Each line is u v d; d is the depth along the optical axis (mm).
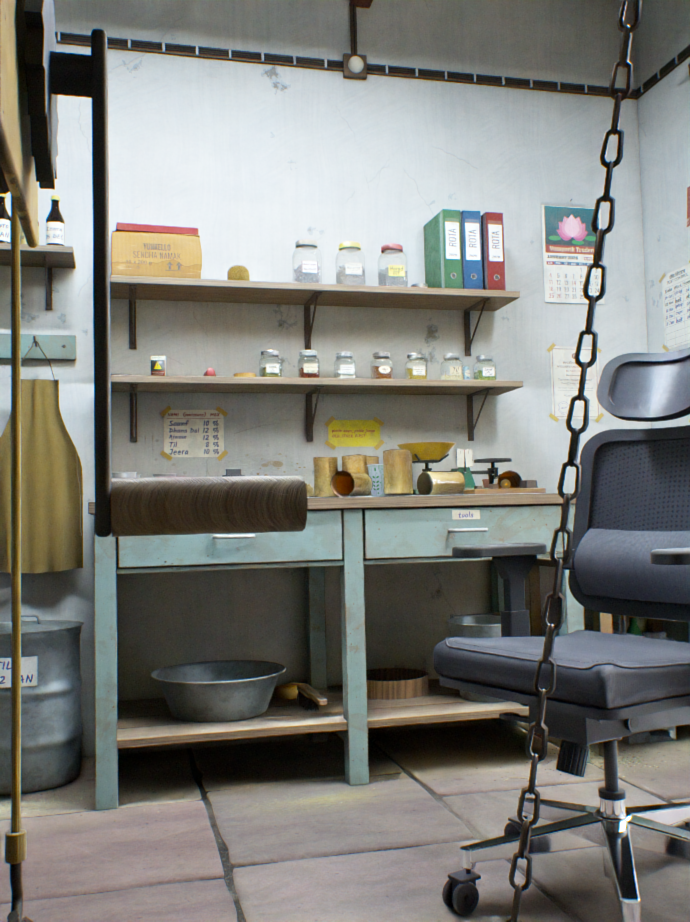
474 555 2062
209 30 3407
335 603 3377
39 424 3102
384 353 3320
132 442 3240
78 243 3241
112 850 2239
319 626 3283
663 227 3647
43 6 430
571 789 2641
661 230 3661
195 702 2745
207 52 3387
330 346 3437
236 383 3106
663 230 3647
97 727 2559
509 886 1965
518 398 3607
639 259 3777
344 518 2768
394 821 2398
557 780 2730
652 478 2154
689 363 2075
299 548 2725
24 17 467
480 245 3386
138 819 2467
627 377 2178
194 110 3373
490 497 2870
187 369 3304
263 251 3400
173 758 3091
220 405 3324
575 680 1633
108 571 2594
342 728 2732
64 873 2100
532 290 3652
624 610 2119
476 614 3200
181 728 2699
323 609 3290
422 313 3534
